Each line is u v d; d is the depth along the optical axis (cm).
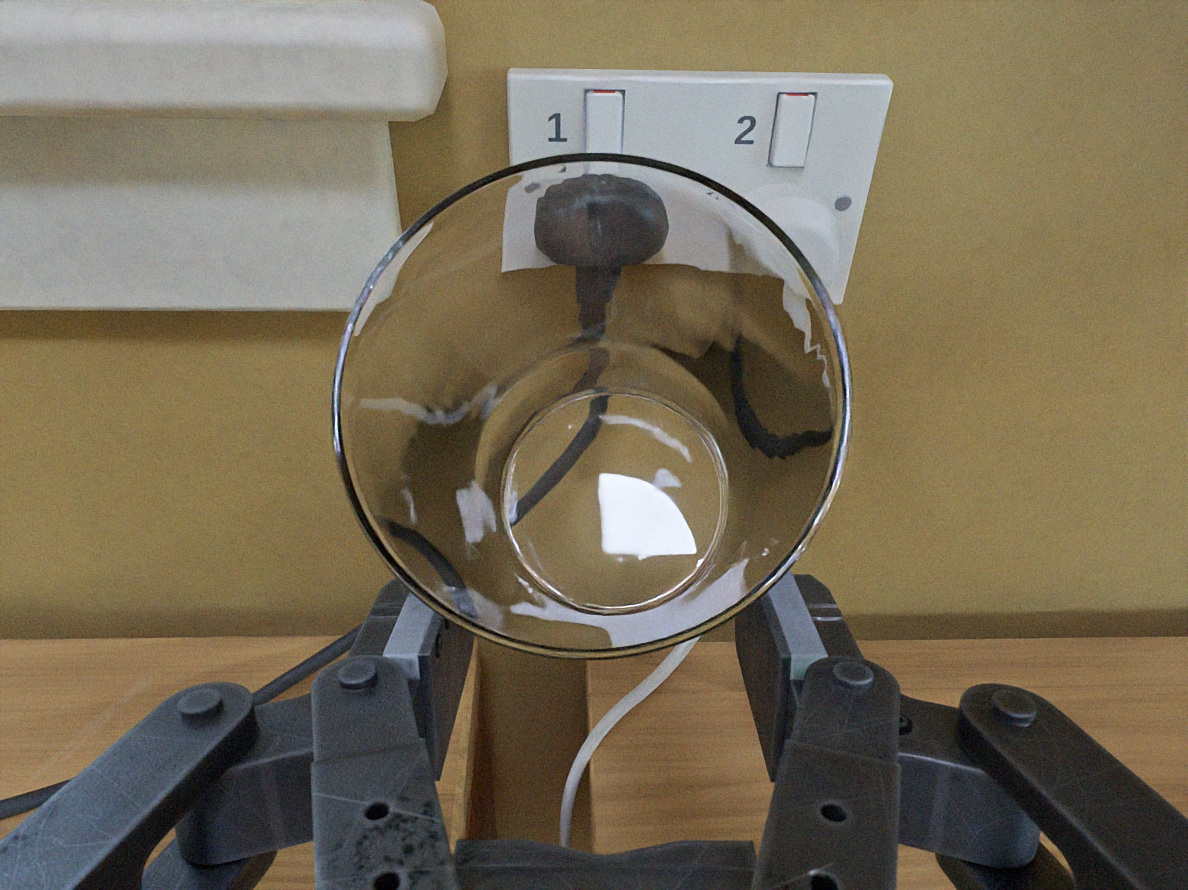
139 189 25.9
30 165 25.4
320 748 9.9
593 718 36.3
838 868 7.6
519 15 24.5
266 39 21.6
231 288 28.1
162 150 25.2
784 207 25.7
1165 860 8.3
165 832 9.2
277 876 29.9
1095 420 34.7
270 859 11.2
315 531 37.2
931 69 25.9
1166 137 27.4
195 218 26.6
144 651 37.2
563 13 24.5
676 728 36.0
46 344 30.8
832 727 10.2
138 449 34.0
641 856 8.6
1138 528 38.8
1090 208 28.9
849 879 7.5
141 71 21.9
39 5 21.5
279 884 29.6
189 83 22.1
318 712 10.5
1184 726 36.7
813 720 10.3
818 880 7.6
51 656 36.9
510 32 24.8
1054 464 36.1
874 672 11.2
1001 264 30.1
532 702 45.7
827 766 8.8
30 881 8.1
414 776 8.7
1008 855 10.5
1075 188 28.4
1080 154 27.7
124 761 9.7
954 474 36.3
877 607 41.7
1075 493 37.3
